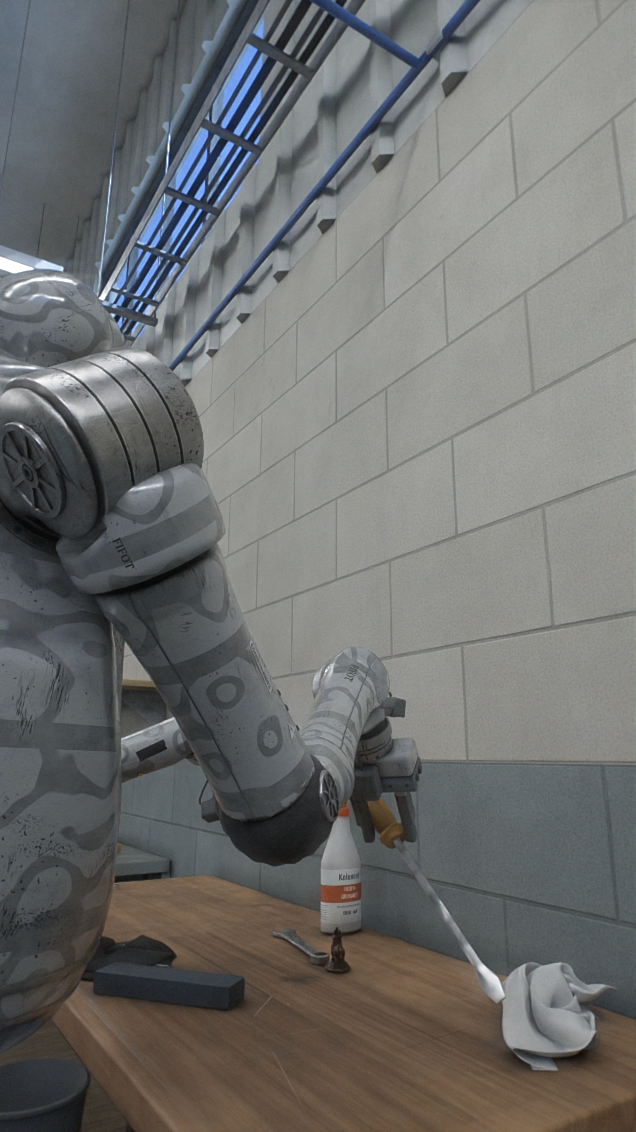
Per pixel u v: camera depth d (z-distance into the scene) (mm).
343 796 611
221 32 3127
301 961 1100
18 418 401
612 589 1007
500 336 1282
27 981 446
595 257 1123
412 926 1248
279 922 1358
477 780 1170
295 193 2145
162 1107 640
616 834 946
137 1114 672
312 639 1677
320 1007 899
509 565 1181
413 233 1571
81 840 464
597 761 986
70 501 407
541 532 1133
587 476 1073
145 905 1504
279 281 2148
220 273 2590
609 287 1091
